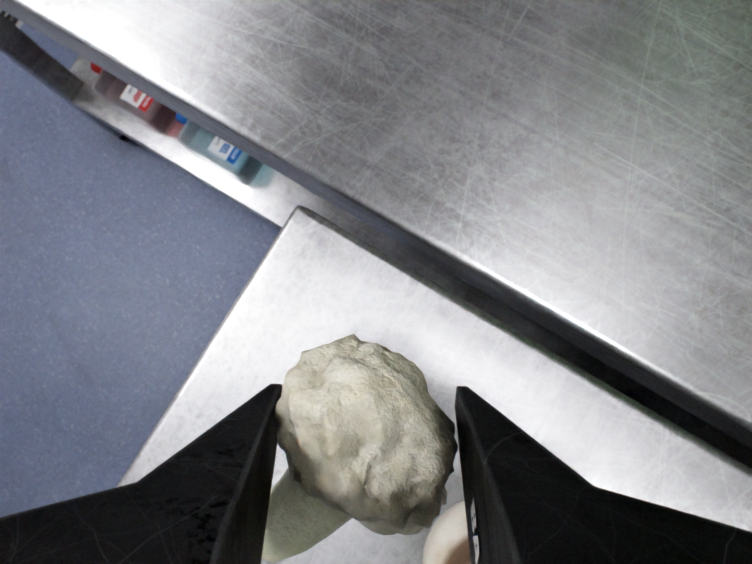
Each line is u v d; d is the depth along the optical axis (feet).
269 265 0.850
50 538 0.278
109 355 3.933
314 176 0.909
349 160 0.904
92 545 0.275
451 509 0.720
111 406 3.887
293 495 0.418
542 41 0.907
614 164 0.874
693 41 0.890
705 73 0.883
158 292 3.967
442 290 0.830
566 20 0.909
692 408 0.891
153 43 0.952
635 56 0.894
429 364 0.815
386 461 0.382
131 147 4.118
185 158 3.378
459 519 0.697
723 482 0.770
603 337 0.843
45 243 4.068
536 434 0.793
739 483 0.768
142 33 0.956
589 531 0.289
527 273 0.862
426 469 0.383
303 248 0.850
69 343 3.963
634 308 0.845
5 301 4.033
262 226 3.977
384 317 0.828
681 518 0.301
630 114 0.882
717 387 0.823
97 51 0.965
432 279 3.188
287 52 0.934
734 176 0.860
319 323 0.834
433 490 0.382
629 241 0.858
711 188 0.860
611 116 0.884
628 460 0.781
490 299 3.152
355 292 0.836
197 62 0.943
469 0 0.924
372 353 0.420
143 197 4.064
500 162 0.887
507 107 0.897
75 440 3.874
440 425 0.418
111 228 4.050
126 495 0.309
